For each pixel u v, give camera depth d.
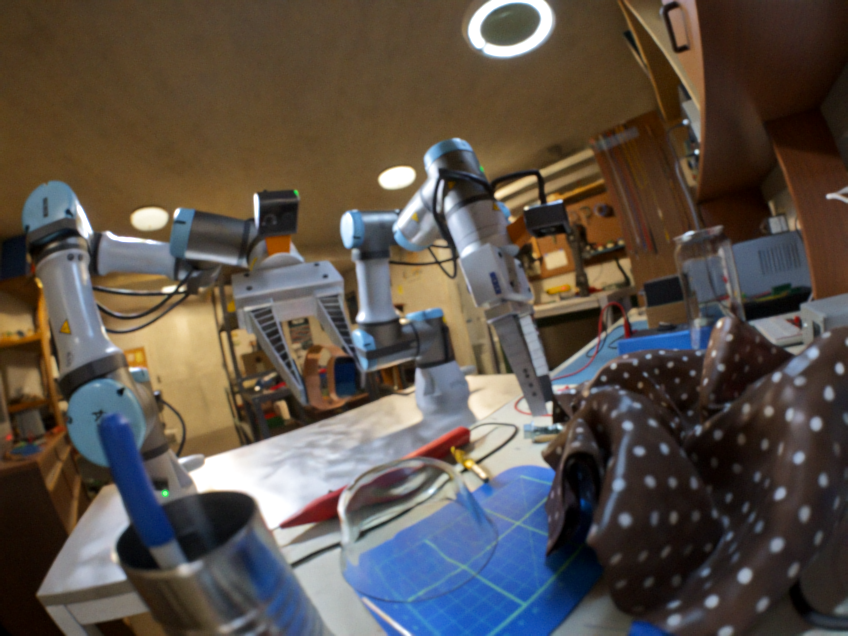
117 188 1.138
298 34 0.803
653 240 1.017
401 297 4.418
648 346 0.426
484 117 1.711
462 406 0.593
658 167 0.955
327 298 0.272
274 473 0.407
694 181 0.758
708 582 0.061
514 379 0.702
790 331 0.254
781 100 0.196
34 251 0.147
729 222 0.792
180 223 0.278
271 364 1.704
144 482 0.064
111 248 0.275
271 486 0.360
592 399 0.174
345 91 1.231
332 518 0.225
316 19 0.759
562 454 0.186
